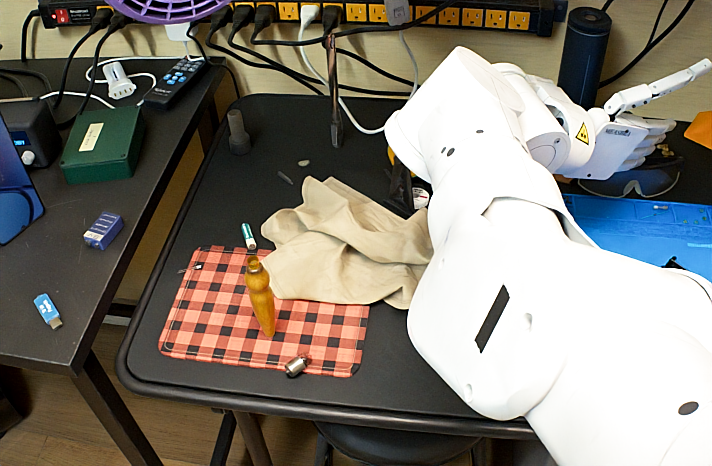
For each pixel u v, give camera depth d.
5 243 0.761
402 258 0.771
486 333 0.294
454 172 0.430
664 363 0.237
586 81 0.843
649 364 0.238
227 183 0.912
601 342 0.257
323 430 0.924
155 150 0.876
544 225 0.389
